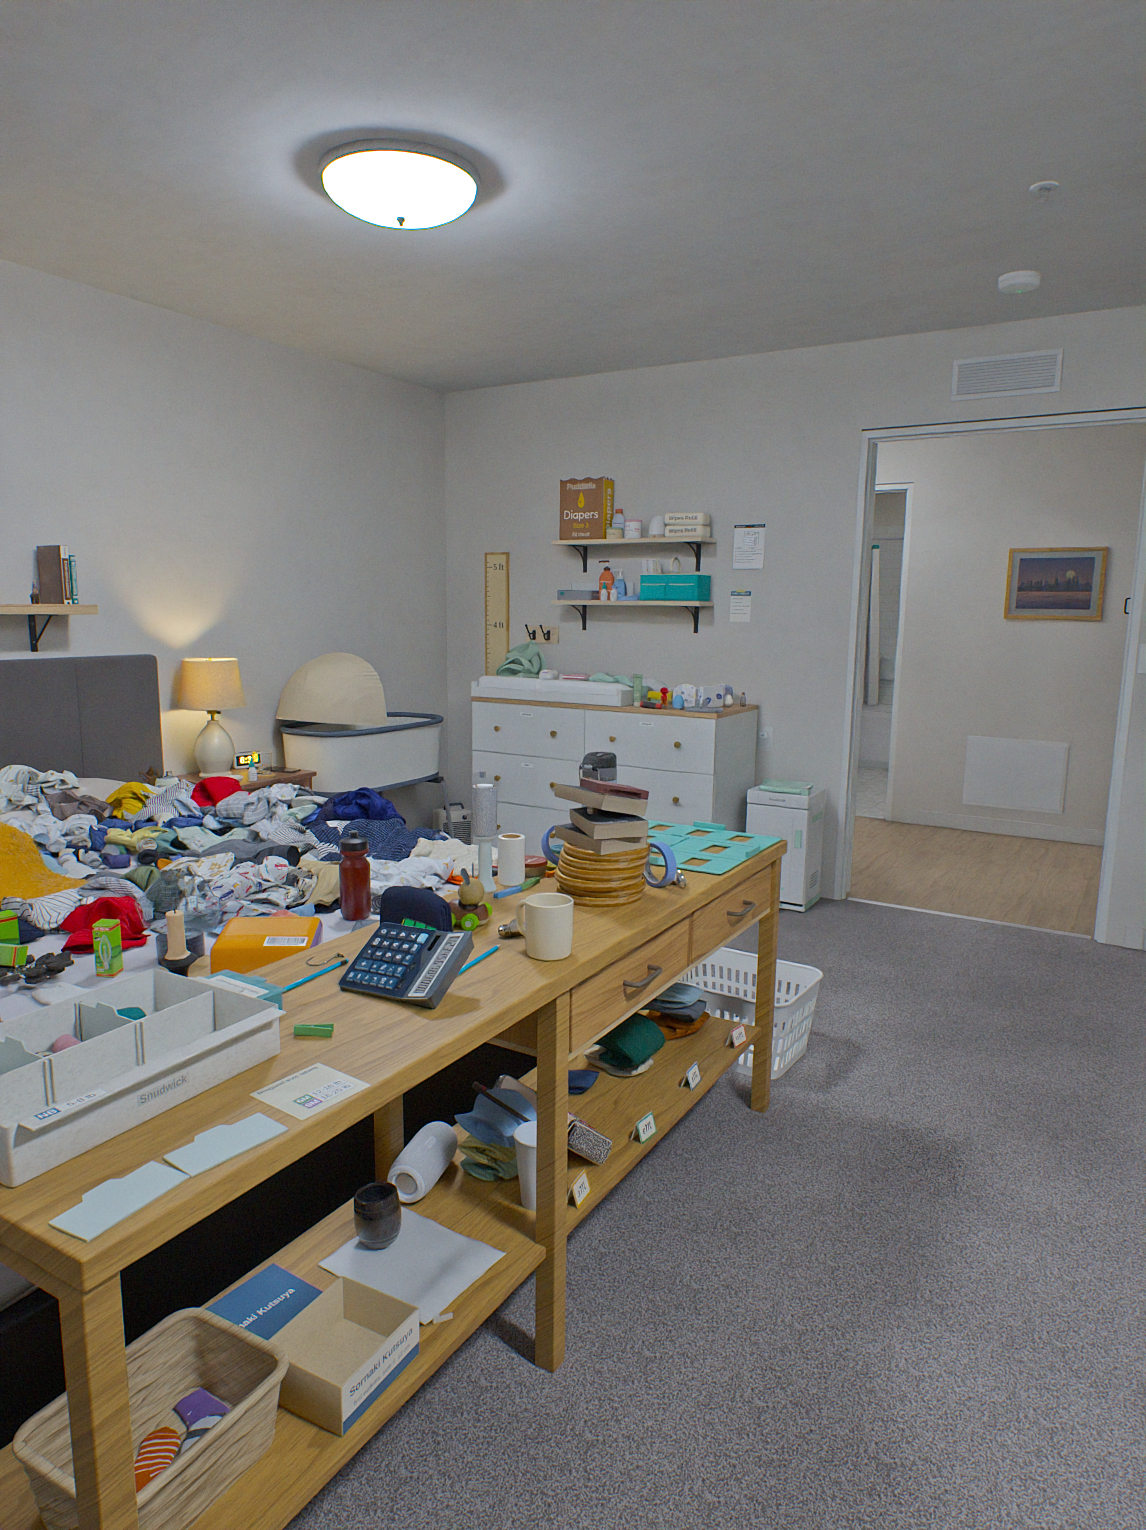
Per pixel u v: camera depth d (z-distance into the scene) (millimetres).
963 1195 2253
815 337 4098
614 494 4828
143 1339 1309
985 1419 1630
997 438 5622
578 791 1954
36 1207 957
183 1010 1297
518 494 5113
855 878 4895
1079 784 5654
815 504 4330
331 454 4613
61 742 3504
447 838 3027
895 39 1949
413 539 5166
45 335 3418
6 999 1849
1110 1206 2218
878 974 3611
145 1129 1100
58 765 3502
